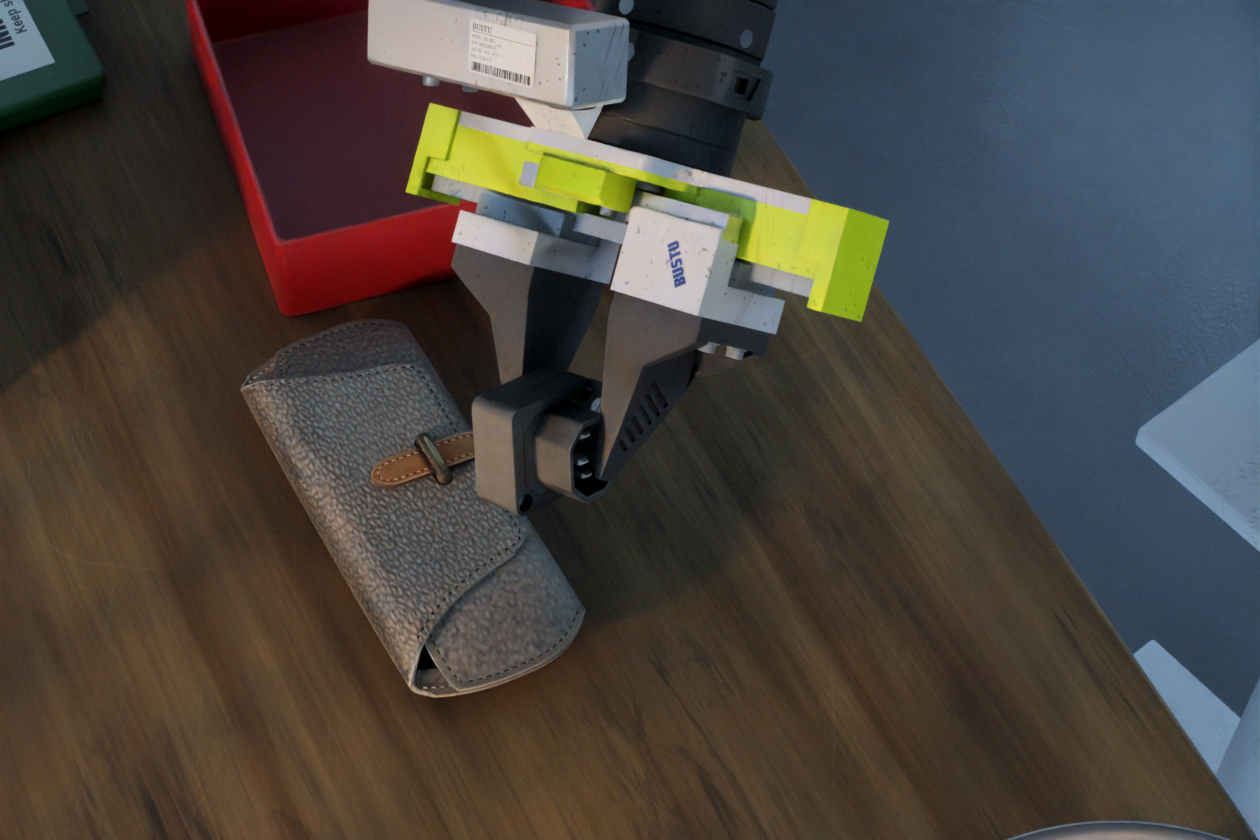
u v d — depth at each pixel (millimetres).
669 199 800
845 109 2224
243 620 937
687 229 792
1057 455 2003
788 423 1003
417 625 909
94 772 895
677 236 794
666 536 968
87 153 1075
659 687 927
